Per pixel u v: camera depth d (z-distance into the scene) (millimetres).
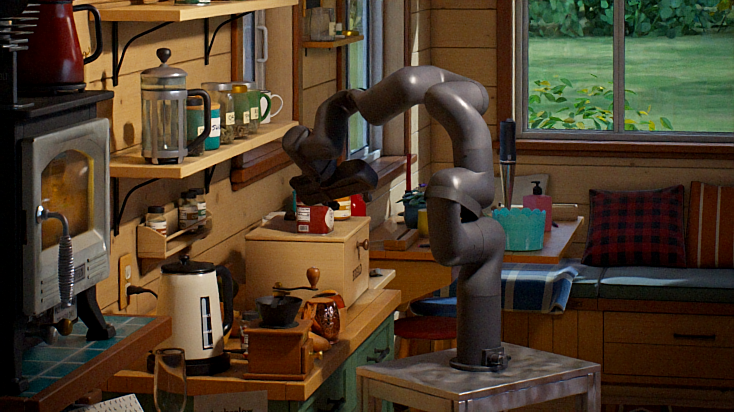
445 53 8369
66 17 3003
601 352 7646
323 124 4326
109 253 3071
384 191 7351
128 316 3279
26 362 2925
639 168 8209
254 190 5453
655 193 8133
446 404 3867
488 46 8328
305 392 3997
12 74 2762
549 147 8246
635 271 7848
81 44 4054
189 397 4058
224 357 4153
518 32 8384
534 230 6623
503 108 8305
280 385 4005
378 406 4076
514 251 6620
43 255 2812
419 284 6640
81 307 3065
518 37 8385
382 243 6794
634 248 7936
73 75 2995
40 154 2774
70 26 3007
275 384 4007
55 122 2902
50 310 2933
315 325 4370
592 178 8252
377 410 4074
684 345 7583
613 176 8233
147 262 4442
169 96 4096
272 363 4036
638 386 7679
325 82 6355
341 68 6503
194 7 4192
